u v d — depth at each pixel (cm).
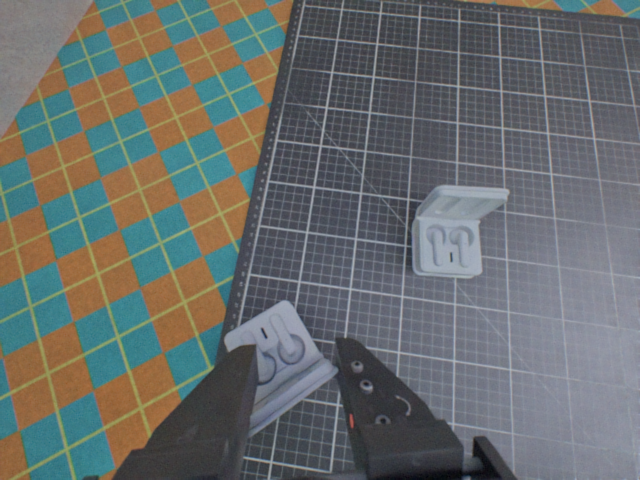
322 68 32.5
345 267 26.5
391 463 9.3
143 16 35.1
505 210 27.8
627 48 32.9
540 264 26.4
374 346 24.7
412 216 27.8
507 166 29.1
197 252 27.3
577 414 23.2
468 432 22.9
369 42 33.4
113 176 29.5
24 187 29.2
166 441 10.7
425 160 29.3
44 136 30.8
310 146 29.9
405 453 9.3
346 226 27.6
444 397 23.6
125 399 24.0
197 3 35.6
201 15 35.1
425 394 23.7
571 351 24.5
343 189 28.6
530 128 30.2
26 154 30.2
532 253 26.7
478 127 30.3
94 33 34.5
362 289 26.0
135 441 23.2
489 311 25.4
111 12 35.3
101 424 23.5
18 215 28.4
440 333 24.9
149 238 27.7
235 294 25.9
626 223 27.4
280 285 26.1
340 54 33.0
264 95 31.9
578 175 28.8
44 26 31.7
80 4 34.6
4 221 28.3
